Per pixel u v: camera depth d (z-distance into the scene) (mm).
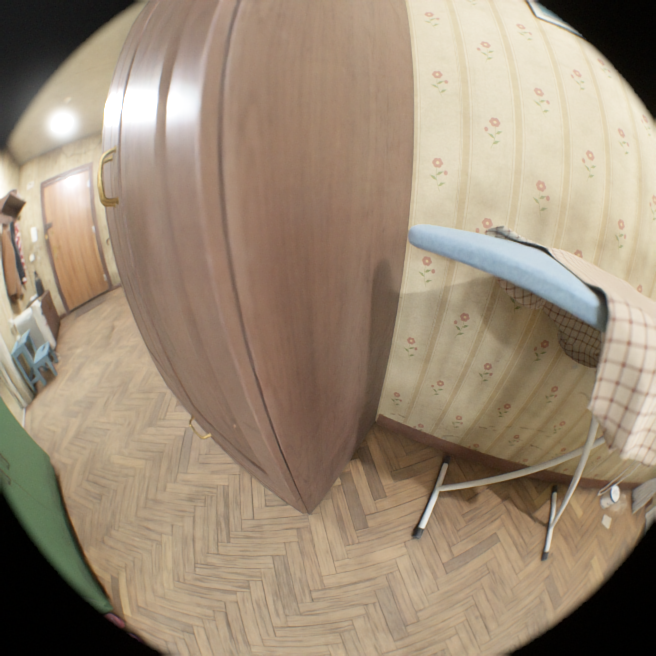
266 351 235
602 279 201
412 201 523
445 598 282
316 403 382
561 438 497
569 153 228
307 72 138
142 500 512
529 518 452
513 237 326
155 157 146
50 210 1069
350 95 202
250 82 105
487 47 172
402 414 887
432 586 341
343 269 327
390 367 811
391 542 523
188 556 384
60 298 1623
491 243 269
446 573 375
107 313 1834
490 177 387
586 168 215
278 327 242
